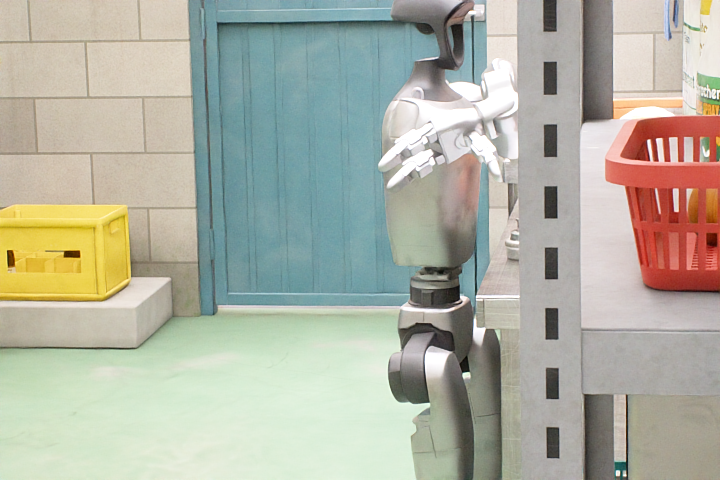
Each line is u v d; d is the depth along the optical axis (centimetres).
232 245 710.8
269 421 563.9
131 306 659.7
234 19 693.4
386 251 702.9
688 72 227.6
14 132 709.6
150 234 708.9
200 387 606.3
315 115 697.9
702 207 137.0
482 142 295.5
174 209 706.0
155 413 576.4
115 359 647.4
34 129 708.3
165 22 694.4
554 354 128.7
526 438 130.0
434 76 334.0
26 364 643.8
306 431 552.1
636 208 139.3
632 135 153.8
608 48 250.0
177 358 646.4
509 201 428.6
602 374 128.8
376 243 702.4
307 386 604.0
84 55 700.8
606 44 249.9
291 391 598.2
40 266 680.6
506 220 689.1
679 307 134.3
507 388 282.9
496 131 299.8
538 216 127.3
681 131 164.7
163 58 696.8
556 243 127.4
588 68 250.8
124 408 583.2
